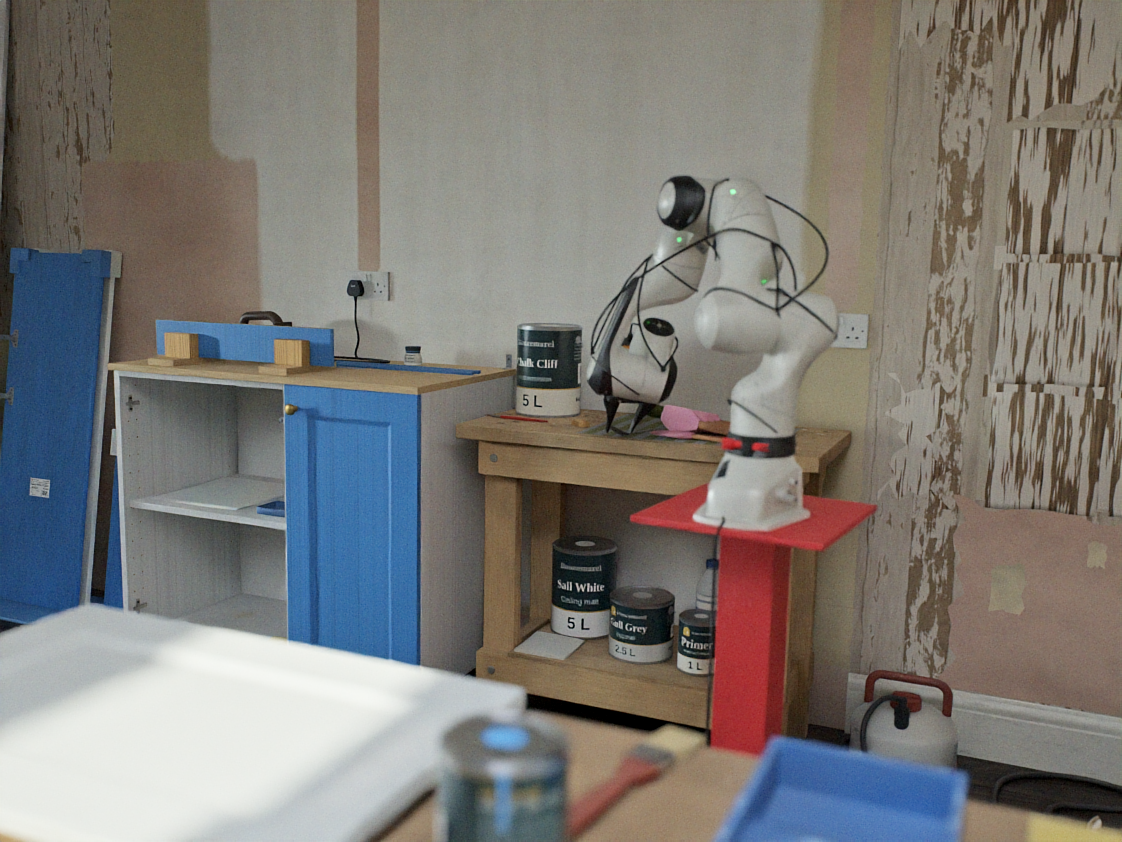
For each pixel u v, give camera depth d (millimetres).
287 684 1115
